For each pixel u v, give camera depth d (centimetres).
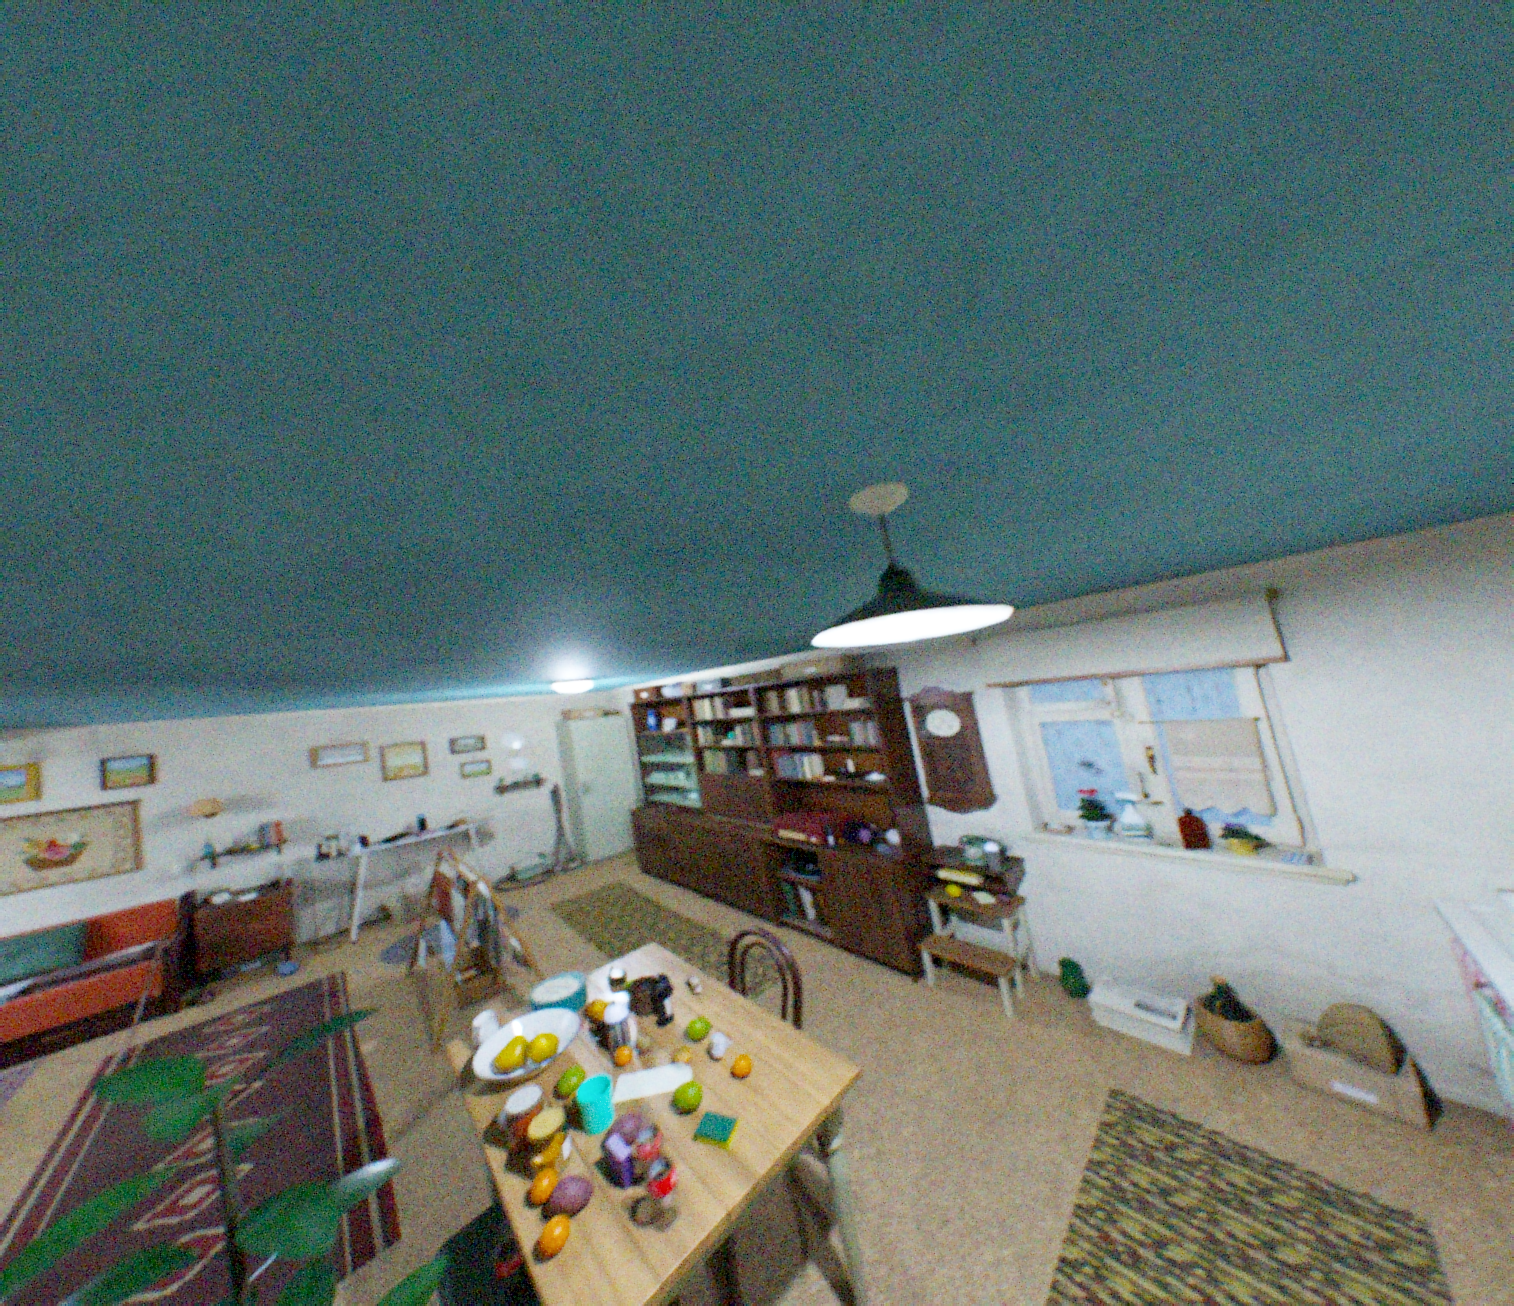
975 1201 132.4
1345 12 22.9
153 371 36.4
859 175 27.8
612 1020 126.7
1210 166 29.4
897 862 240.3
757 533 85.6
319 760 384.2
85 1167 174.9
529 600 115.2
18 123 21.8
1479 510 125.8
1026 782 237.3
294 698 280.3
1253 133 27.8
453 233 28.7
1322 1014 166.0
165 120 22.3
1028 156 27.8
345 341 35.5
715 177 27.1
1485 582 137.0
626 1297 73.8
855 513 81.0
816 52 22.3
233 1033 249.5
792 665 297.2
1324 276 39.3
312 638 131.1
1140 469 75.1
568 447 52.4
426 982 281.0
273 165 24.4
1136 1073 168.0
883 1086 173.8
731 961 170.4
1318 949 165.6
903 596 65.6
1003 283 36.6
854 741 271.0
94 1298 60.1
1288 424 65.1
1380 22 23.4
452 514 65.5
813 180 27.8
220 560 72.7
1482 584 137.4
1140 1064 171.6
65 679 151.8
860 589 142.8
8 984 262.7
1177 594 186.1
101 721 295.3
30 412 39.2
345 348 36.2
